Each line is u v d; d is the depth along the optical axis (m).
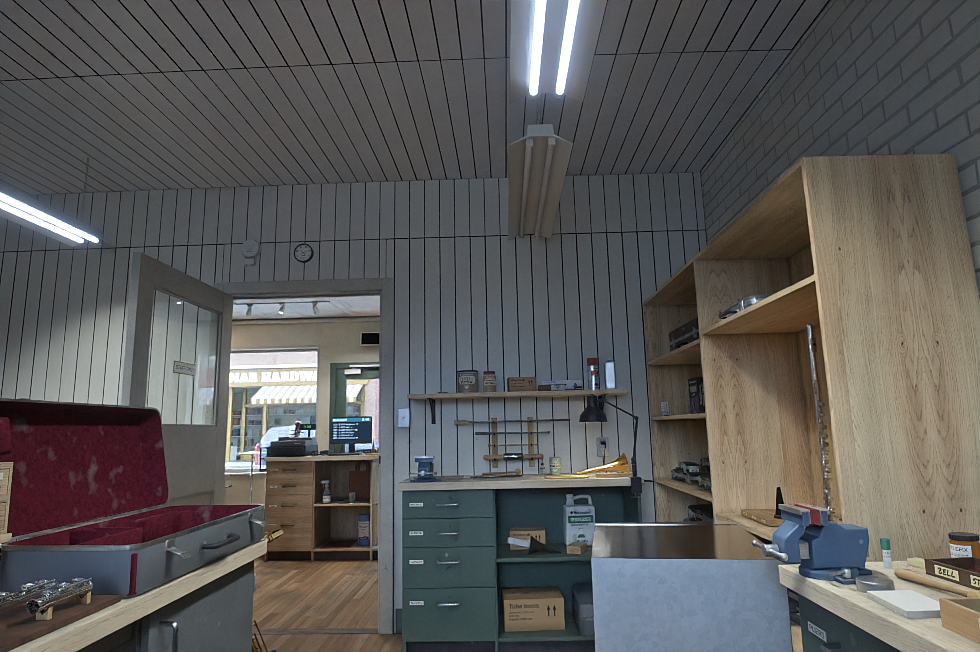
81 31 2.385
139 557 1.175
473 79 2.809
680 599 1.443
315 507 5.587
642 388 3.674
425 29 2.446
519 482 3.151
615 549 1.588
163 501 1.800
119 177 3.770
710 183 3.725
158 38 2.450
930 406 1.565
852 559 1.193
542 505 3.548
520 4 1.606
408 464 3.632
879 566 1.272
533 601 3.176
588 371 3.564
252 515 1.695
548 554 3.194
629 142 3.475
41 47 2.476
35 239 3.938
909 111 1.887
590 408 3.254
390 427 3.656
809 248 2.492
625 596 1.468
